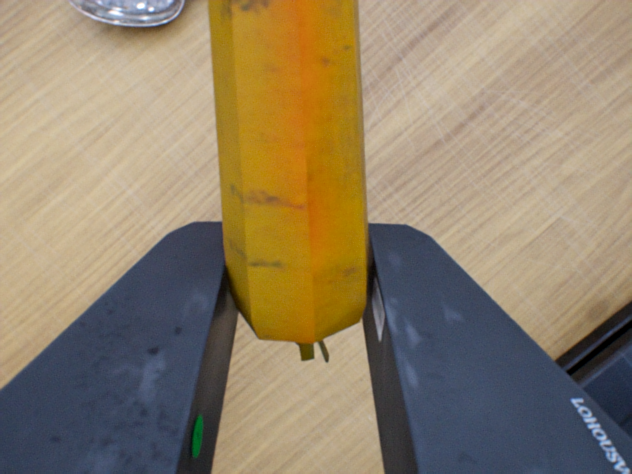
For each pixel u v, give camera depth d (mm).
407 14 299
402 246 97
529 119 301
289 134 66
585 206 303
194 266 89
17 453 57
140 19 284
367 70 297
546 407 66
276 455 293
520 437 62
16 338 287
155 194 291
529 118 301
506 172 301
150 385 66
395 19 298
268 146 67
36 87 289
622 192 304
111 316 77
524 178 301
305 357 104
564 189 302
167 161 292
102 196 290
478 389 68
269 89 63
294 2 57
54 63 289
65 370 68
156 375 67
